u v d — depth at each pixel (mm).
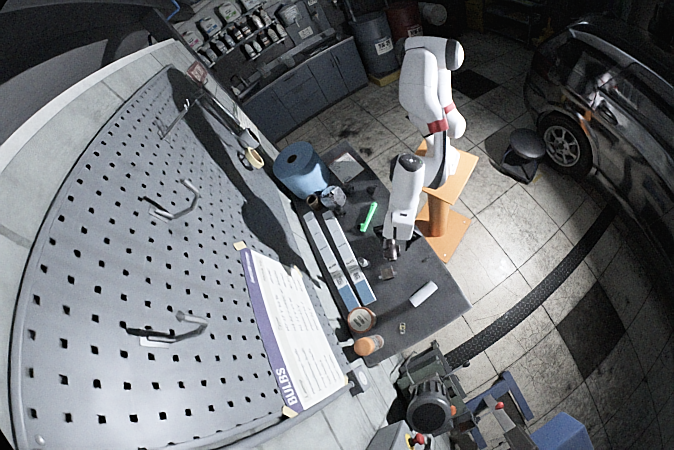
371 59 2803
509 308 1332
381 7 2560
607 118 721
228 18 1840
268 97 2624
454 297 797
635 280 816
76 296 120
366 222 1075
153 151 369
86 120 208
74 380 70
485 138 2011
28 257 77
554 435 358
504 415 691
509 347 1205
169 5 842
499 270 1485
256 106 2645
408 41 515
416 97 516
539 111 1376
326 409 418
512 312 1306
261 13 1954
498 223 1636
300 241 1057
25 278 63
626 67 424
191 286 314
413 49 509
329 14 2445
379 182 1168
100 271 167
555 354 1005
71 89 177
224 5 1695
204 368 237
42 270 92
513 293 1364
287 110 2923
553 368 963
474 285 1522
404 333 807
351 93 3161
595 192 1287
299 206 1302
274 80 2466
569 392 797
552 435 367
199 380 215
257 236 652
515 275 1412
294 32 2479
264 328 422
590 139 963
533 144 1372
